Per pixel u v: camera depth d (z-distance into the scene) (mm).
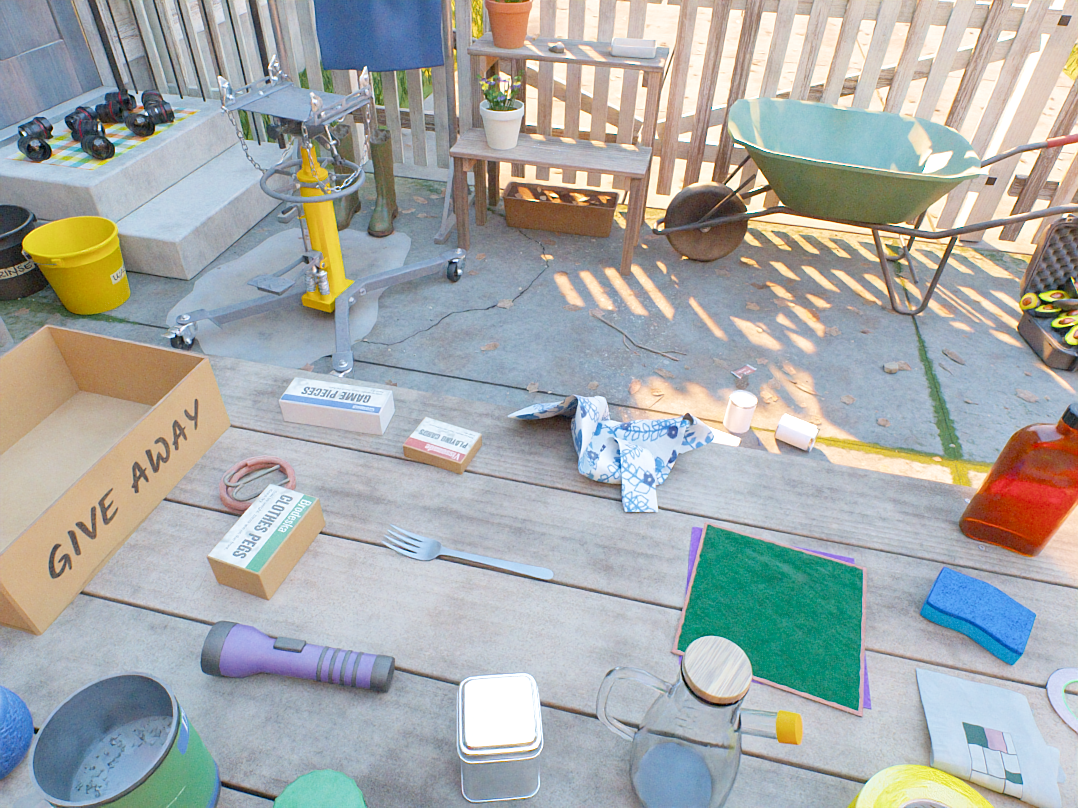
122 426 1021
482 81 2672
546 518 915
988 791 675
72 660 753
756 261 3067
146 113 3076
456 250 2838
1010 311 2811
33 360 993
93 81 3364
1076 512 2018
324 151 3650
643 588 838
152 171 2944
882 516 931
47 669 745
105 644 768
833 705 732
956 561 879
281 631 785
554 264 3000
